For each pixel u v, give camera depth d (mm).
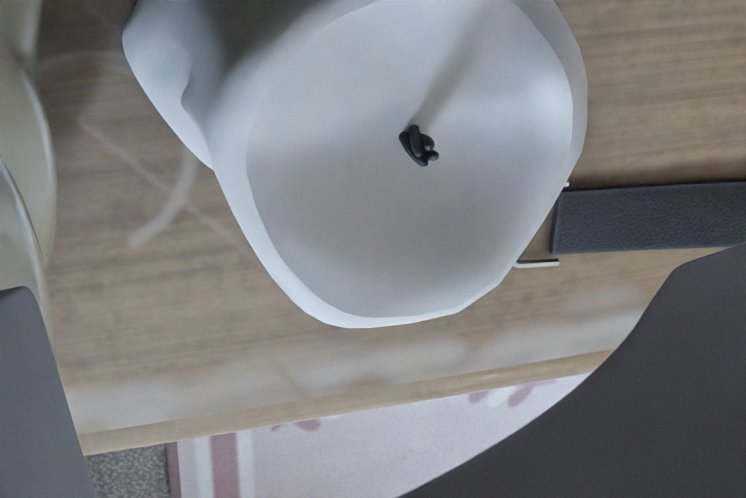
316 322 377
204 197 355
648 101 379
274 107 275
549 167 295
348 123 283
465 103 289
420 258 294
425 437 1534
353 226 287
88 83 336
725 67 382
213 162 285
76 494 145
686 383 77
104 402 369
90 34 332
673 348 83
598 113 376
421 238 294
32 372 139
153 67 327
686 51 377
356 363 385
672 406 74
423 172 293
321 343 380
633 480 67
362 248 288
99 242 352
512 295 390
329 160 285
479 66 287
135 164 347
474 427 1546
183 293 363
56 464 141
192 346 370
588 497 67
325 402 387
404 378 391
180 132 335
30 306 142
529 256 387
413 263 293
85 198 347
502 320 393
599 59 370
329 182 285
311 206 284
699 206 393
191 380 373
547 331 398
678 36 374
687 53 377
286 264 285
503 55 287
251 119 275
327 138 283
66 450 145
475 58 286
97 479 1450
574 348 403
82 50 332
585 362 406
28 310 141
